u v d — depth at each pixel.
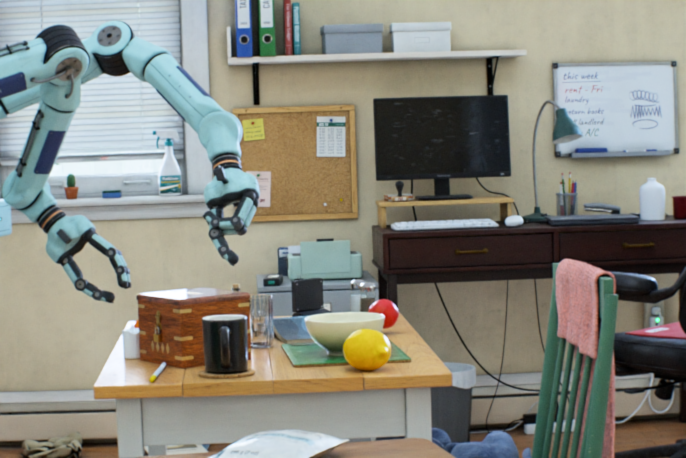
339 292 5.691
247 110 6.195
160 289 6.239
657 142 6.289
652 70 6.271
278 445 2.495
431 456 2.574
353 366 2.965
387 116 6.040
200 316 3.072
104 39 3.646
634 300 4.903
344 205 6.242
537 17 6.246
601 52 6.267
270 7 5.938
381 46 6.026
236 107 6.211
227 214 6.234
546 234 5.768
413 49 6.030
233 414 2.927
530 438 6.088
